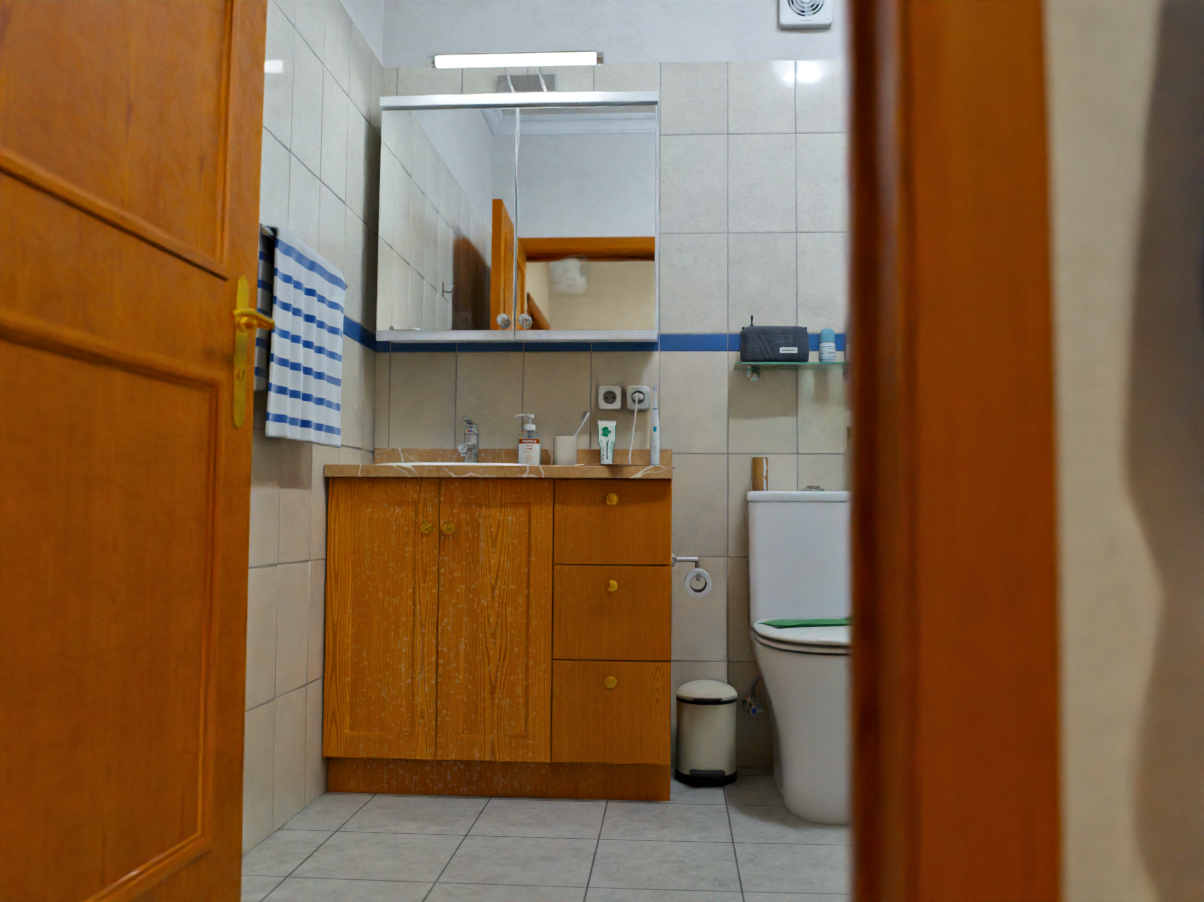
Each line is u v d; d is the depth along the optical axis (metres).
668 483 2.593
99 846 1.269
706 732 2.741
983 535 0.557
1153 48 0.584
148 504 1.387
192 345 1.491
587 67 3.104
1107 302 0.577
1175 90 0.582
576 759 2.563
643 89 3.089
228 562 1.604
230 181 1.592
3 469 1.097
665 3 3.110
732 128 3.065
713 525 2.995
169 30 1.433
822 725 2.375
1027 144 0.569
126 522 1.334
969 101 0.573
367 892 1.939
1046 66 0.572
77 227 1.214
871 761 0.642
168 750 1.437
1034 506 0.557
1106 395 0.574
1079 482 0.572
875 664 0.646
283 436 2.144
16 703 1.117
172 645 1.449
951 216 0.569
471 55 2.885
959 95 0.573
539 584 2.596
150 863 1.381
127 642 1.336
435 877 2.026
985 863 0.546
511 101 2.918
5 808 1.097
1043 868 0.544
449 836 2.288
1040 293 0.564
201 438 1.534
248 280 1.672
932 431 0.566
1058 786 0.547
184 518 1.484
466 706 2.595
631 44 3.109
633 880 2.020
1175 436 0.570
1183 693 0.561
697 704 2.750
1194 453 0.569
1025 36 0.573
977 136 0.571
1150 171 0.580
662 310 3.043
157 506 1.410
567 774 2.611
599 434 2.980
